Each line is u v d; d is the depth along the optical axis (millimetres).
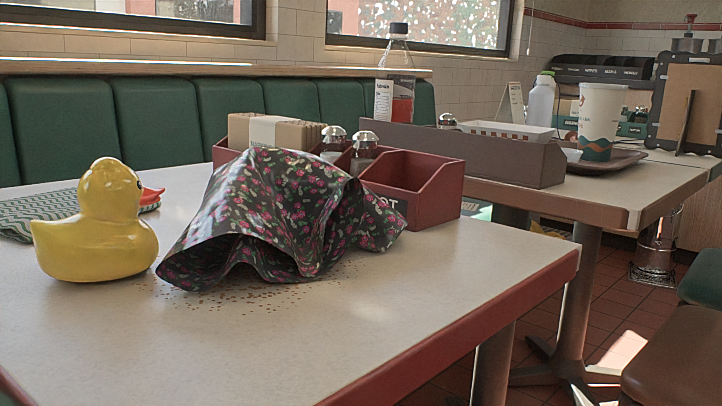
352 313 408
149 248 446
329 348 357
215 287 440
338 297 434
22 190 697
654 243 2617
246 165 496
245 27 1623
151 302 408
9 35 1132
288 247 451
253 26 1643
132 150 1242
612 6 3353
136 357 334
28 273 447
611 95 1080
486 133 1188
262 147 540
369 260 517
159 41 1382
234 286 444
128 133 1236
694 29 3089
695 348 936
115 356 334
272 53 1657
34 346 339
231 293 431
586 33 3476
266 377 321
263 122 780
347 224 492
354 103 1795
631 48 3322
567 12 3212
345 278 472
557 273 541
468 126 1203
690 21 2880
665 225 2585
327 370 332
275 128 766
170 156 1312
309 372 328
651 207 794
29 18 1198
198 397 299
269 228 450
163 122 1298
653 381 846
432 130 966
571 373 1631
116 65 1224
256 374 323
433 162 685
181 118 1332
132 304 403
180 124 1331
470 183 917
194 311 398
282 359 341
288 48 1699
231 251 445
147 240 445
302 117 1626
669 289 2507
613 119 1098
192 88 1357
